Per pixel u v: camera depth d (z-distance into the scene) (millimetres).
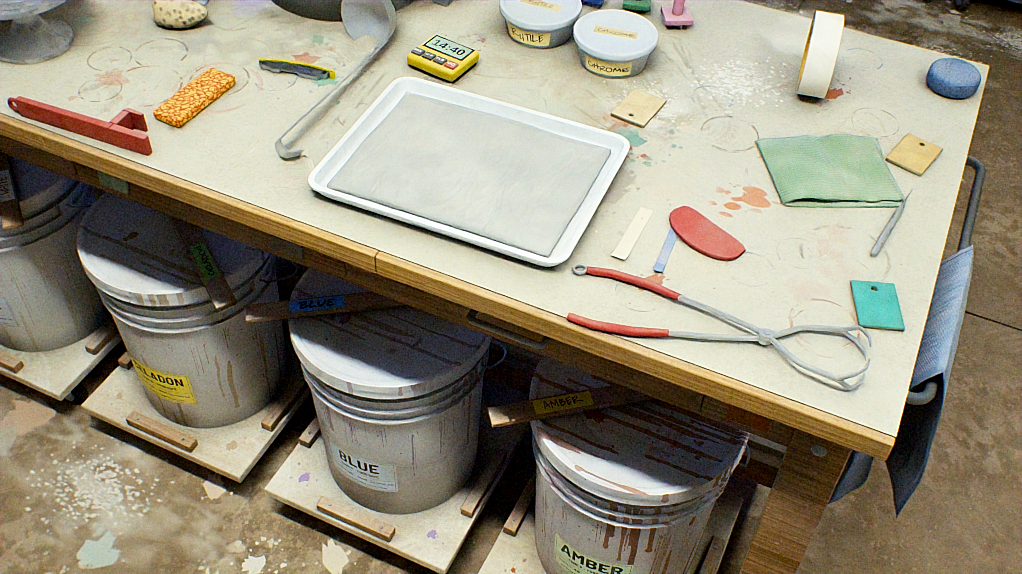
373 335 1536
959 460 1981
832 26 1377
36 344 1955
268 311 1545
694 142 1375
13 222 1661
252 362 1793
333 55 1489
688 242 1230
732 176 1328
